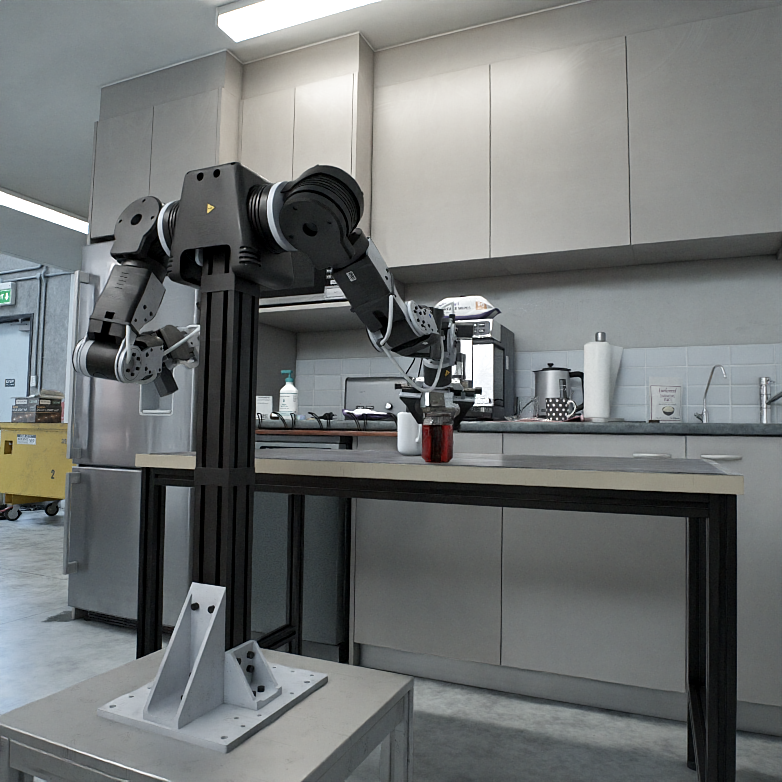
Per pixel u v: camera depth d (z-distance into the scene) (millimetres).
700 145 2070
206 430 910
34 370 6754
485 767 1588
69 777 741
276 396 2935
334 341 3018
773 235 2067
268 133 2615
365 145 2519
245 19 2291
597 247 2187
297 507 2066
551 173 2268
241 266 856
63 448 5187
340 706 879
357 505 2265
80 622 2705
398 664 2217
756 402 2281
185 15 2386
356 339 2971
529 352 2631
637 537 1882
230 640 886
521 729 1798
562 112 2264
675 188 2095
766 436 1761
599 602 1914
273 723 823
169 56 2659
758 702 1725
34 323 6838
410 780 975
